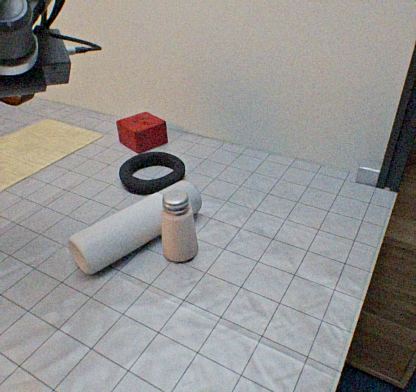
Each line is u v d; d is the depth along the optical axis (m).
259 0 0.703
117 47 0.929
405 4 0.596
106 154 0.875
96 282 0.555
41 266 0.585
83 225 0.664
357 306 0.509
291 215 0.674
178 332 0.483
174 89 0.909
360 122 0.727
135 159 0.795
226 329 0.485
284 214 0.677
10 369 0.447
